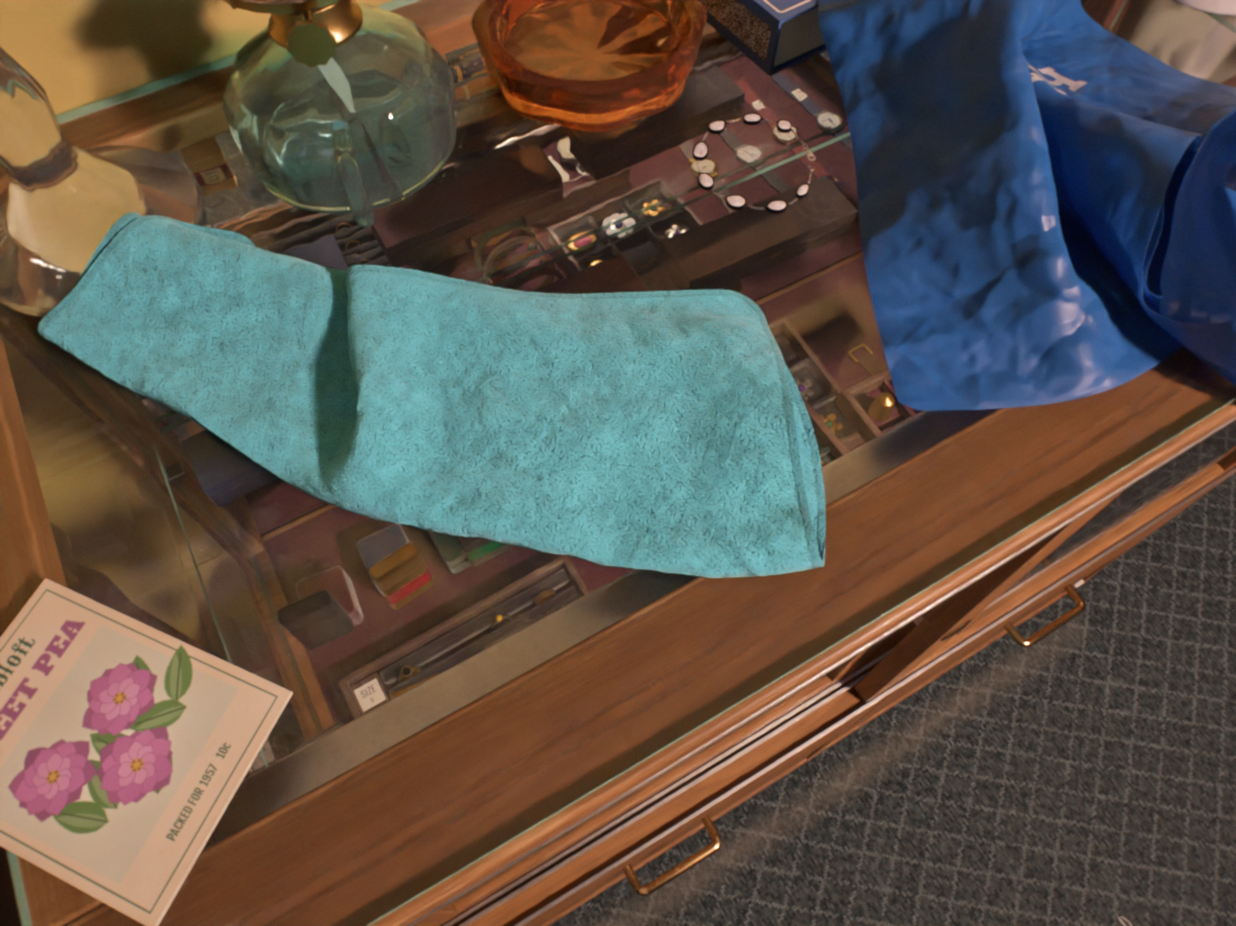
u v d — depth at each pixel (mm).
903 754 1204
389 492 335
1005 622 883
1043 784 1182
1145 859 1135
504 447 346
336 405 364
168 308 384
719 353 361
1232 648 1273
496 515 330
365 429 338
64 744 301
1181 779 1184
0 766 297
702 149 444
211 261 386
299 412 363
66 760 298
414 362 364
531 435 347
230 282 384
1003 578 505
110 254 387
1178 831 1151
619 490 343
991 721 1225
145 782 295
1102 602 1310
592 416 351
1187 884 1119
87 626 322
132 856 283
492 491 336
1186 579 1327
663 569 327
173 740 301
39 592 329
